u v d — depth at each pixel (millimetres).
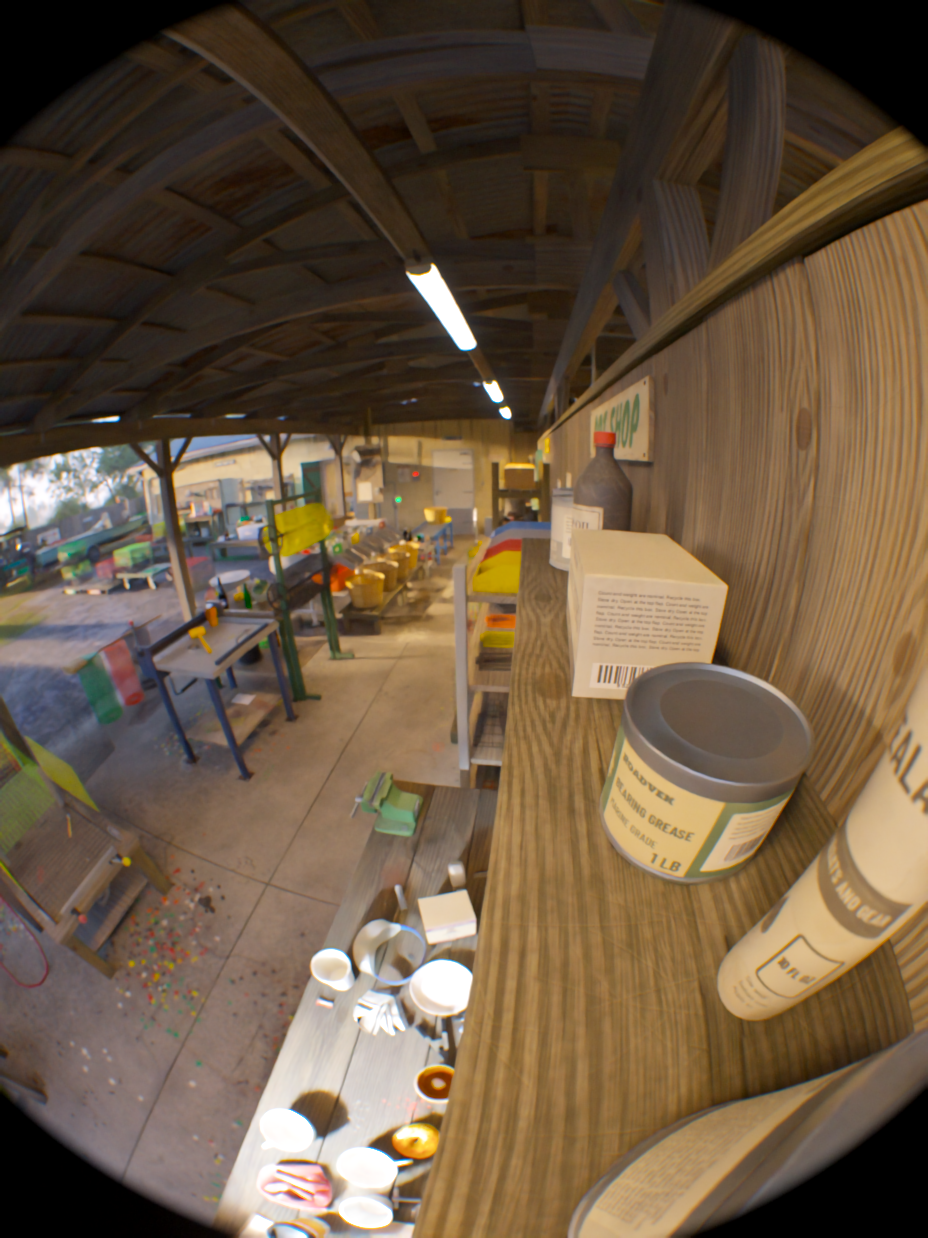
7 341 931
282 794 2342
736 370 317
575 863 192
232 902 1556
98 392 1818
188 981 1065
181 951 1205
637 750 178
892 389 119
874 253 77
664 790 162
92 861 1160
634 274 809
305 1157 212
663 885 170
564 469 2341
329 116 310
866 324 119
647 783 171
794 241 139
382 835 1146
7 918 805
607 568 318
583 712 323
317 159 994
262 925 1468
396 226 835
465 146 1063
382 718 3149
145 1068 524
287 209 1288
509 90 656
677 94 144
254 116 278
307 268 2085
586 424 1417
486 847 1104
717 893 156
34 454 1977
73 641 4448
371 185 602
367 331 3837
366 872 1013
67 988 685
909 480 125
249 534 8058
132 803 2041
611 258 782
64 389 1822
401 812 1165
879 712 155
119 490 18035
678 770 154
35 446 1965
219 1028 890
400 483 9530
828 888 72
